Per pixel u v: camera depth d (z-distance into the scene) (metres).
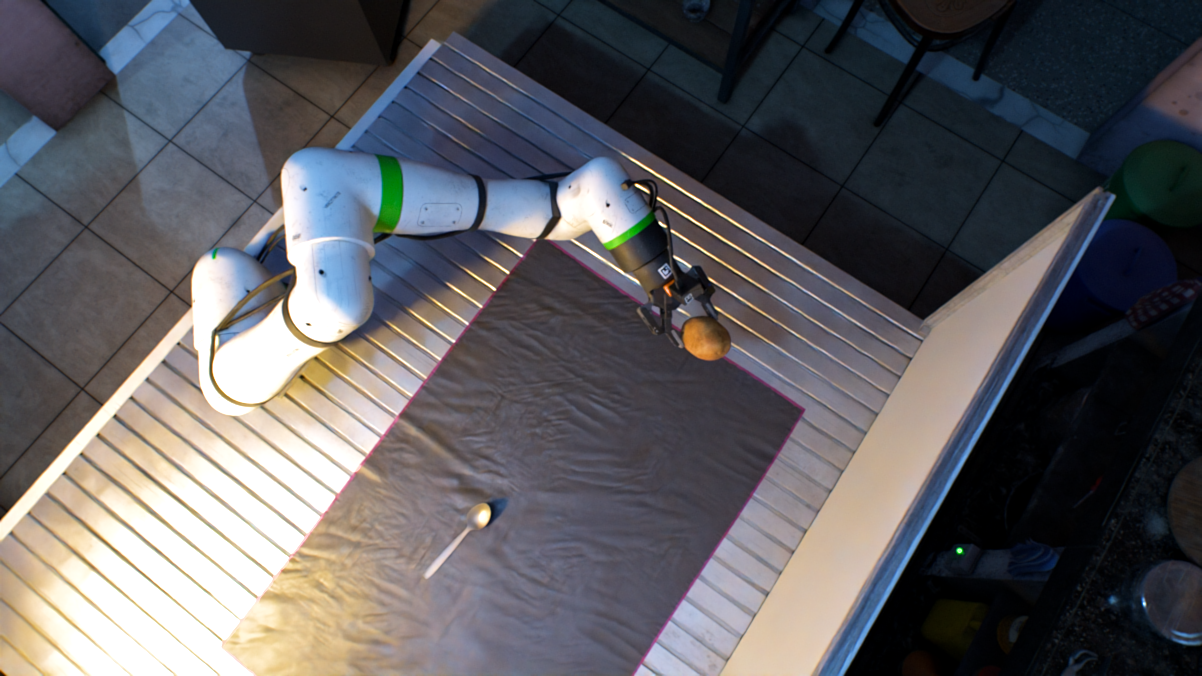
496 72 1.817
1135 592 1.387
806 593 1.234
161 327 2.485
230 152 2.661
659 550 1.510
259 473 1.558
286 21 2.491
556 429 1.578
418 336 1.637
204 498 1.544
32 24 2.410
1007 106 2.694
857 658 2.196
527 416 1.586
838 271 1.672
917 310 2.486
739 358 1.619
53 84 2.580
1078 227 1.041
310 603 1.487
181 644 1.469
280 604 1.486
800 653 1.067
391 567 1.504
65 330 2.484
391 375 1.613
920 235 2.560
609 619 1.475
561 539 1.517
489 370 1.614
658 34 2.610
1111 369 1.946
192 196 2.615
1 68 2.407
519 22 2.803
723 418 1.583
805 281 1.666
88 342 2.472
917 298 2.498
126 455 1.581
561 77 2.737
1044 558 1.584
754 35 2.594
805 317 1.653
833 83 2.724
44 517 1.536
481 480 1.550
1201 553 1.410
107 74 2.725
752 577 1.496
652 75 2.737
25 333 2.482
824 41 2.773
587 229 1.369
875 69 2.739
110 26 2.808
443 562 1.507
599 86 2.726
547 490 1.544
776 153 2.648
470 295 1.662
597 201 1.277
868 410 1.599
